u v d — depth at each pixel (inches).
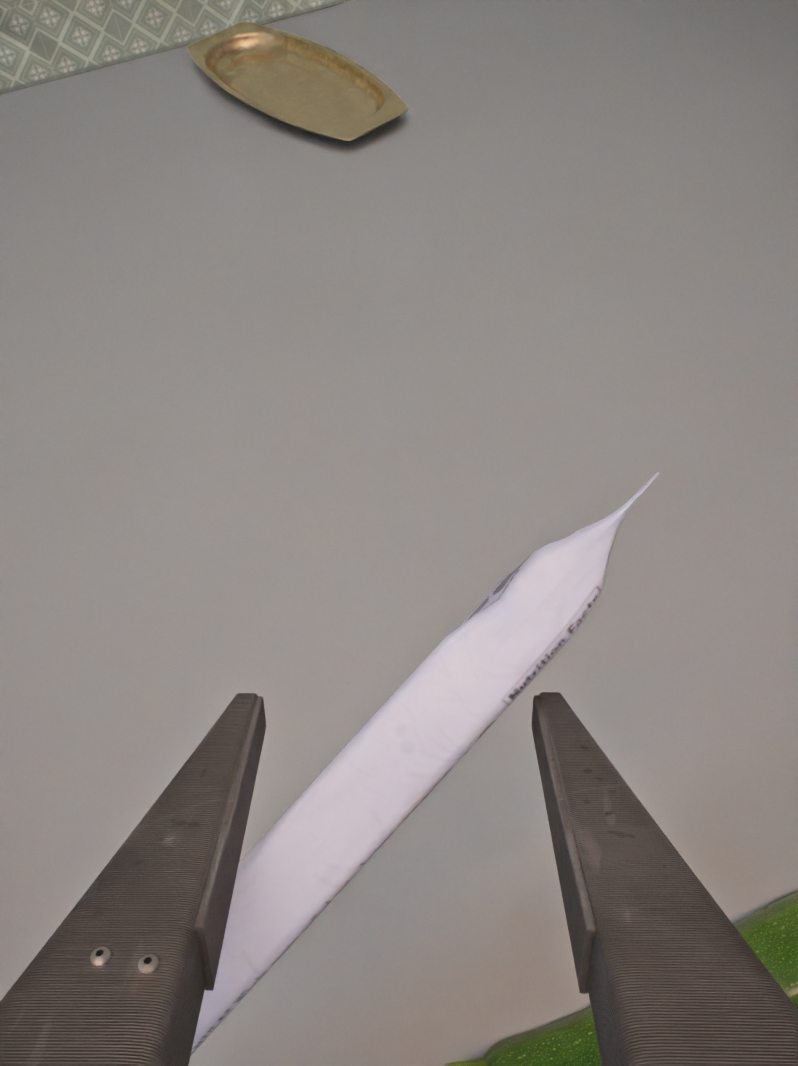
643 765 14.44
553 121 26.18
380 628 16.31
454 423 19.25
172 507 18.38
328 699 15.53
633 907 4.56
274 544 17.63
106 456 19.37
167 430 19.72
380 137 26.32
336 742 15.04
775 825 13.74
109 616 16.88
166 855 4.96
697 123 25.57
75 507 18.56
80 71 29.93
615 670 15.48
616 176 24.31
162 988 4.19
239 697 6.35
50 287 23.09
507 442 18.81
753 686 15.13
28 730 15.57
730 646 15.61
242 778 5.60
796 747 14.45
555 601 5.56
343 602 16.70
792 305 20.73
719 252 22.07
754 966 4.23
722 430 18.60
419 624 16.30
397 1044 12.33
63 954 4.37
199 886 4.76
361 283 22.33
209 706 15.61
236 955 5.59
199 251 23.59
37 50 28.96
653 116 25.96
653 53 28.11
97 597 17.16
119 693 15.88
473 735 5.57
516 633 5.57
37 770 15.11
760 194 23.36
